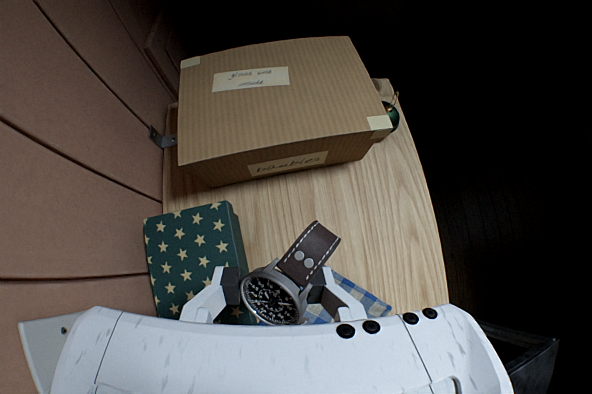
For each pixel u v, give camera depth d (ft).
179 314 0.787
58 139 0.469
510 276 3.514
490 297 3.415
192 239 0.862
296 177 1.218
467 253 3.629
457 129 4.267
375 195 1.209
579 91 2.937
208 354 0.237
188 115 0.871
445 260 3.593
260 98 0.896
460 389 0.183
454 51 4.703
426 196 1.218
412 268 1.120
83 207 0.582
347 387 0.210
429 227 1.175
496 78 4.501
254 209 1.171
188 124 0.861
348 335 0.275
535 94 4.982
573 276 3.464
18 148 0.307
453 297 3.429
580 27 1.725
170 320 0.275
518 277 3.514
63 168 0.495
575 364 1.704
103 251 0.654
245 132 0.856
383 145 1.283
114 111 0.782
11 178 0.286
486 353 0.209
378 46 4.663
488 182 3.998
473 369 0.200
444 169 4.014
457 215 3.800
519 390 0.871
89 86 0.598
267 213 1.168
